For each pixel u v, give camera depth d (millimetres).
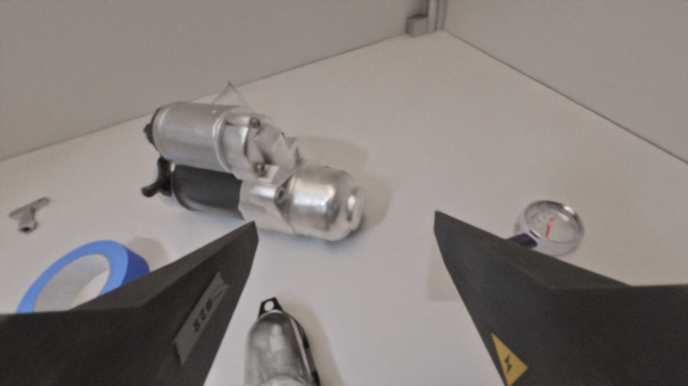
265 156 254
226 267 89
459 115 446
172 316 67
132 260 317
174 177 326
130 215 407
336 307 280
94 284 339
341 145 440
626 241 282
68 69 493
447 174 371
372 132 450
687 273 255
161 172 312
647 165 336
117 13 464
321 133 467
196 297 75
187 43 529
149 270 339
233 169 255
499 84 485
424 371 236
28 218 418
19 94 494
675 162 333
